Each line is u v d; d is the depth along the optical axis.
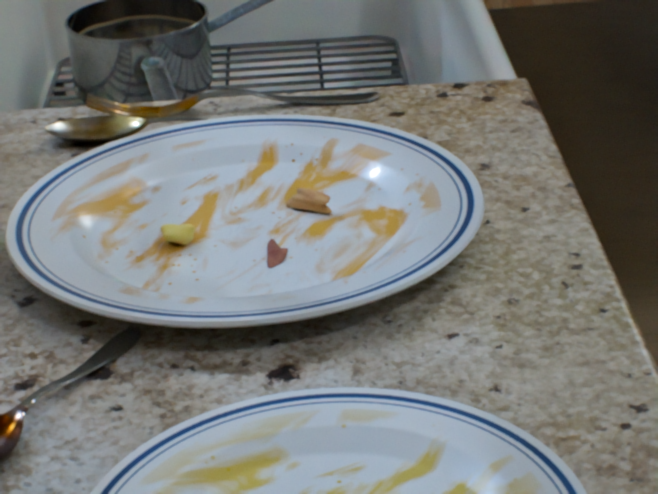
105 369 0.758
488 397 0.717
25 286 0.842
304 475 0.656
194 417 0.680
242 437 0.671
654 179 2.562
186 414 0.718
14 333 0.796
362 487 0.646
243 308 0.766
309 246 0.849
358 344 0.767
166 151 0.955
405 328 0.779
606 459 0.668
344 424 0.677
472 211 0.847
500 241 0.860
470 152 0.973
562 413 0.702
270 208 0.895
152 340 0.781
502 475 0.637
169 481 0.645
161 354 0.768
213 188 0.925
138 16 1.817
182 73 1.703
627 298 2.206
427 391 0.725
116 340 0.780
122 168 0.936
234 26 1.897
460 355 0.752
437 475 0.651
